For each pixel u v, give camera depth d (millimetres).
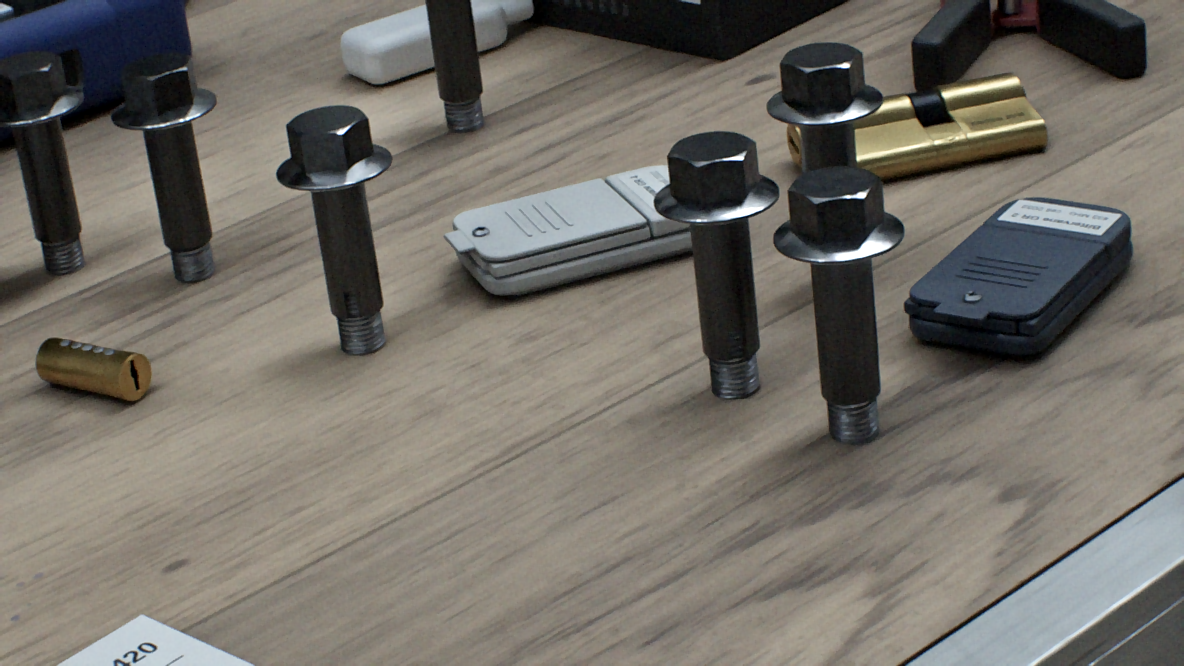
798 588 571
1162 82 812
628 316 704
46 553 623
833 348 615
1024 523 584
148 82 725
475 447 647
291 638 576
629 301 712
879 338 675
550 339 697
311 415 673
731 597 571
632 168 797
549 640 564
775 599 568
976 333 656
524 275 718
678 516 605
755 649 551
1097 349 655
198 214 749
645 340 690
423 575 595
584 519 609
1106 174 753
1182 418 618
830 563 579
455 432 655
